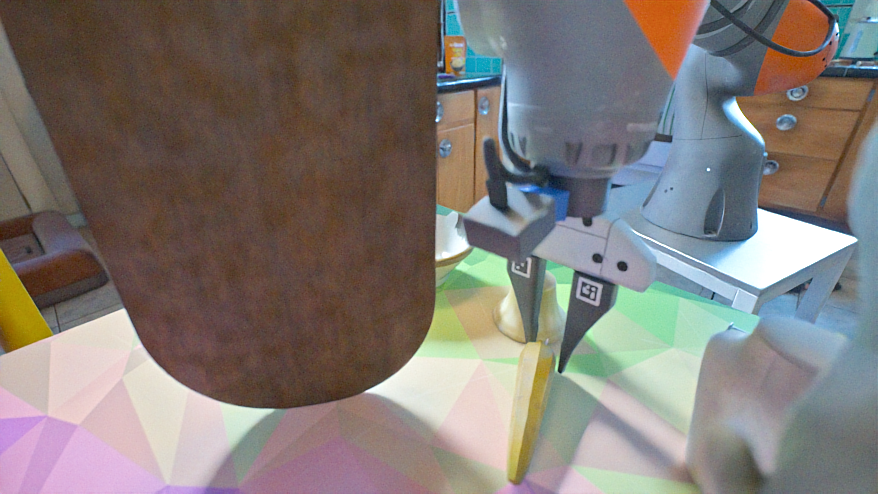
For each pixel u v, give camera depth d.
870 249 0.085
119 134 0.205
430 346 0.384
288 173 0.234
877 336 0.082
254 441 0.295
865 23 2.110
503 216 0.224
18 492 0.263
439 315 0.427
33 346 0.398
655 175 2.773
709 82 0.748
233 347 0.280
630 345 0.376
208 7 0.190
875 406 0.074
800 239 0.793
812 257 0.728
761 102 2.268
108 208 0.220
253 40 0.200
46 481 0.270
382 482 0.265
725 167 0.763
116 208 0.221
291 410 0.320
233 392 0.298
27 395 0.340
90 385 0.349
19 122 2.320
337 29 0.206
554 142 0.235
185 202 0.228
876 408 0.074
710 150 0.768
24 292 0.804
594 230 0.272
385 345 0.310
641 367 0.350
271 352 0.289
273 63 0.207
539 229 0.223
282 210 0.243
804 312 0.875
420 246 0.277
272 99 0.214
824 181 2.196
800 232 0.821
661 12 0.191
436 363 0.363
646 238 0.821
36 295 1.771
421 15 0.212
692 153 0.793
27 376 0.360
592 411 0.311
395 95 0.228
